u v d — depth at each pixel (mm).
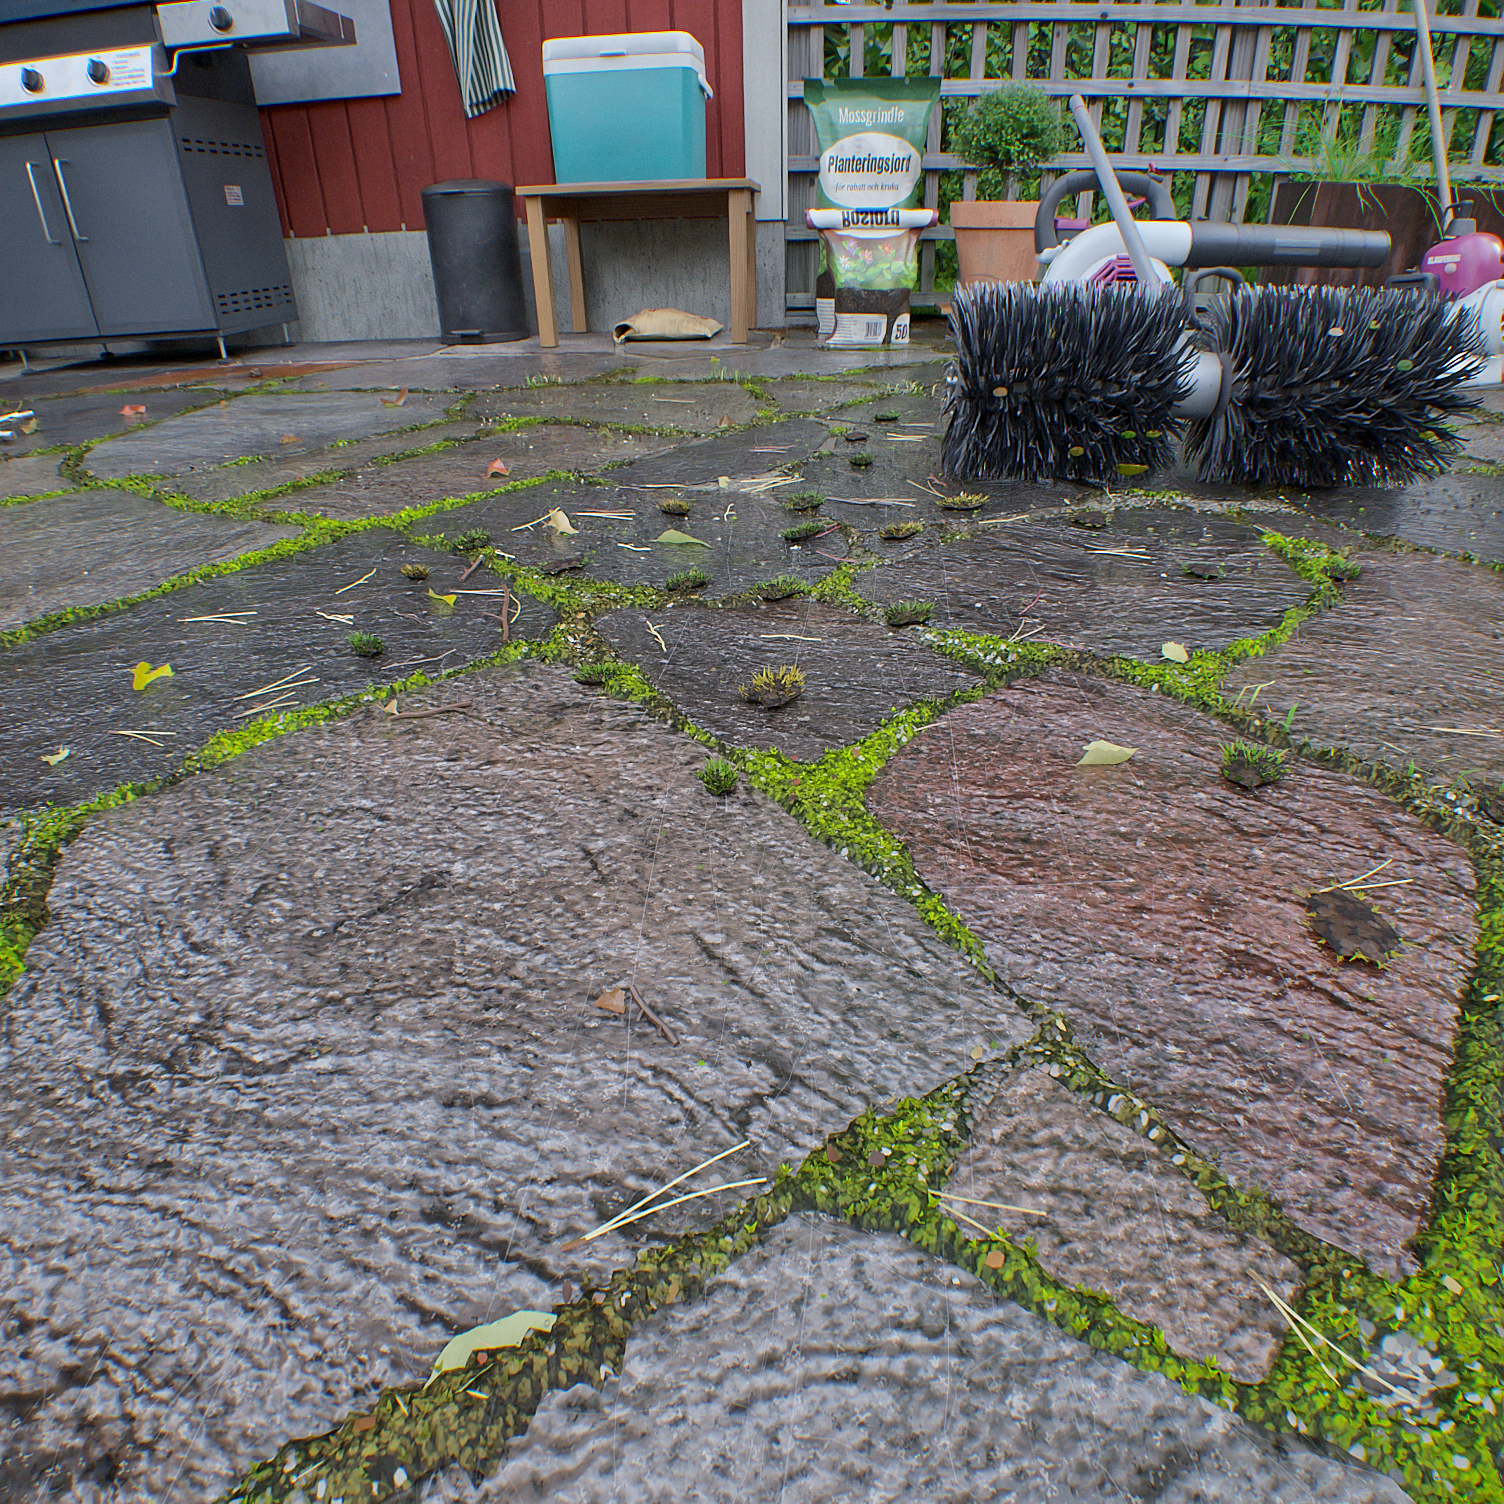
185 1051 406
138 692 733
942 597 868
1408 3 3359
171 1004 432
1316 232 1635
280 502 1247
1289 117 2695
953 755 623
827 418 1620
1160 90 2676
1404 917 467
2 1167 352
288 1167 354
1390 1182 337
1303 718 652
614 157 2521
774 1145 362
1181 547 992
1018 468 1240
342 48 2734
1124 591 877
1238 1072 387
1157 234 1624
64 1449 264
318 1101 383
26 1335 295
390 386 2155
